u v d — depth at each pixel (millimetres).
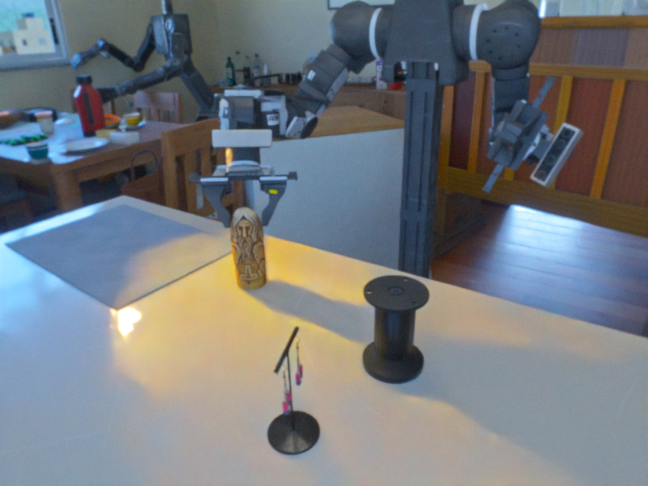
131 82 2446
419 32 824
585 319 1969
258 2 3670
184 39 2689
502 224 2958
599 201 1907
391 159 2116
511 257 2525
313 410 515
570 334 631
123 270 826
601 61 1730
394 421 497
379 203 2185
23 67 2687
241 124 749
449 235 2596
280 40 3694
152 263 849
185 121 3876
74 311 710
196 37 3792
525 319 667
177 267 833
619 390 529
